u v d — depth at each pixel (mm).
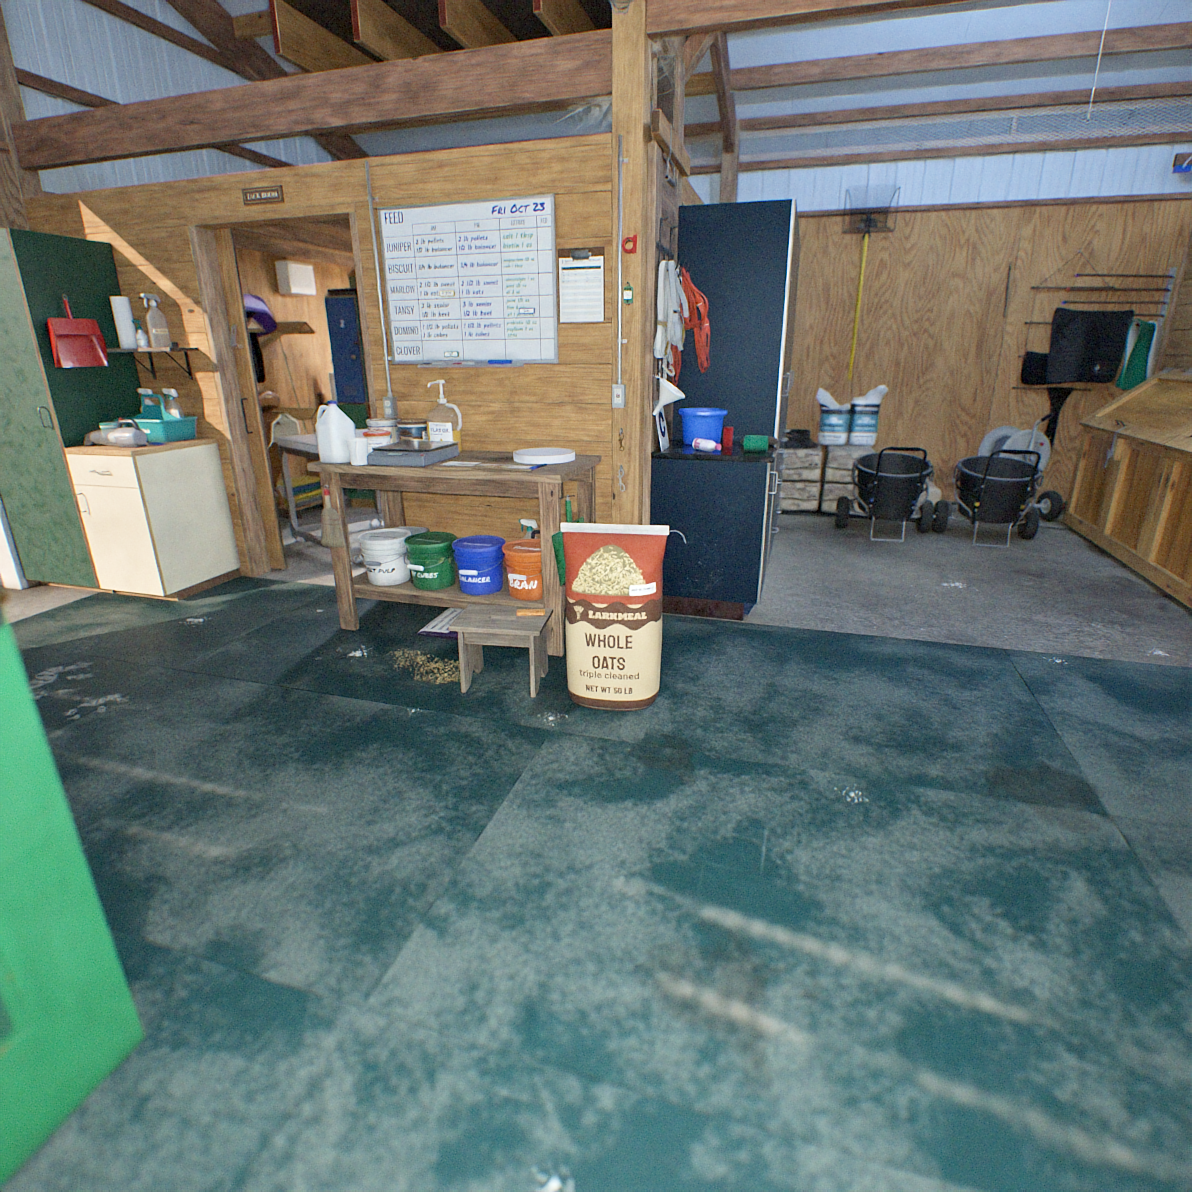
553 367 3300
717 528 3412
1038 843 1920
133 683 2900
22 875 1111
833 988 1487
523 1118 1235
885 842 1933
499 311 3274
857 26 4792
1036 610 3655
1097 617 3552
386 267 3367
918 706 2674
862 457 5189
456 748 2413
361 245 3380
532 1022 1417
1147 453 4231
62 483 3734
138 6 4595
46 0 4043
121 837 1966
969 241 5651
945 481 6301
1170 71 4904
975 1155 1167
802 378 6374
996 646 3212
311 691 2830
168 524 3769
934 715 2607
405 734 2503
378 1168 1157
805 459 5659
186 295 3770
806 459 5656
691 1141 1196
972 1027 1395
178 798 2142
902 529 5339
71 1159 1164
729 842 1940
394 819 2044
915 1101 1256
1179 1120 1212
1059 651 3152
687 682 2885
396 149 6774
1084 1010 1426
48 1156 1168
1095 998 1452
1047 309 5644
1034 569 4343
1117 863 1840
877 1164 1157
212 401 3951
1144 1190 1109
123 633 3427
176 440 3864
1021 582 4100
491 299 3266
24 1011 1129
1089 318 5384
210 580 4087
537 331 3252
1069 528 5346
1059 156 5433
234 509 4162
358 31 3055
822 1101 1259
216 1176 1143
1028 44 4740
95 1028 1259
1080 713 2610
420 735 2496
